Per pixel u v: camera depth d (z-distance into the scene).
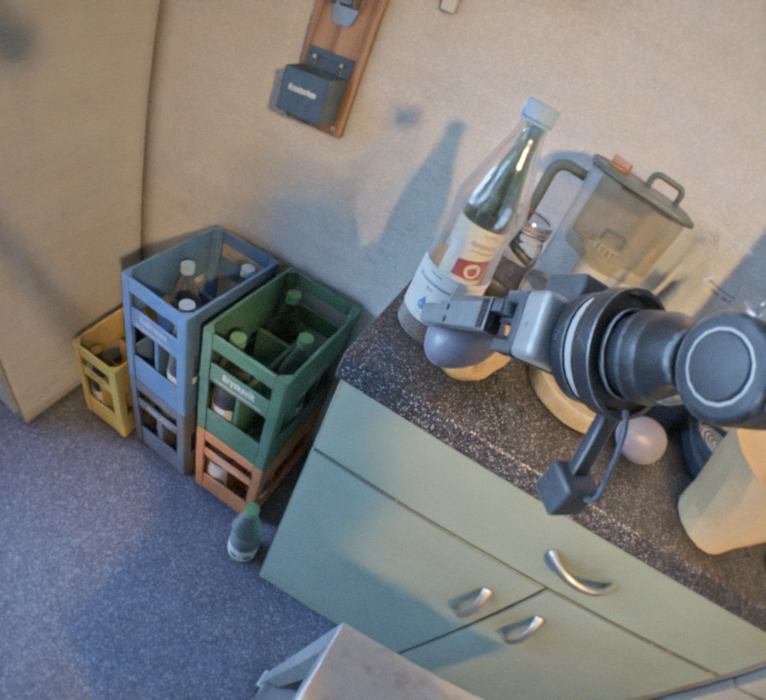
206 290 1.141
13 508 0.944
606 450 0.504
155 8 0.760
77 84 0.722
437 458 0.506
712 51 0.468
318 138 0.828
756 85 0.461
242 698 0.861
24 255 0.844
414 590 0.714
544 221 0.595
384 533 0.646
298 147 0.857
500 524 0.523
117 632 0.860
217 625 0.963
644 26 0.494
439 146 0.742
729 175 0.550
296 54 0.744
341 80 0.721
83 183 0.895
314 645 0.486
